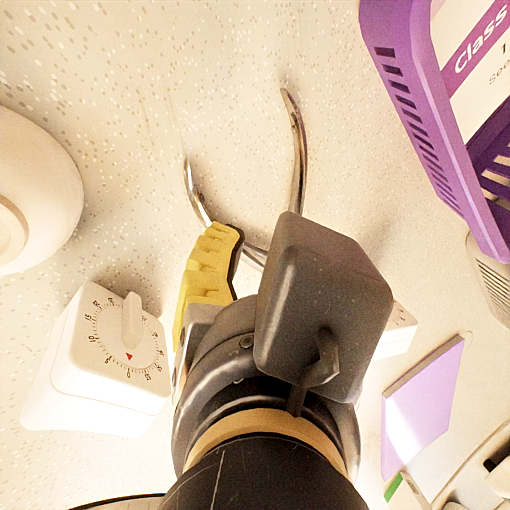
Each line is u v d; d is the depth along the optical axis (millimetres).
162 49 165
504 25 228
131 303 195
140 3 155
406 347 291
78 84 157
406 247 340
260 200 230
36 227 137
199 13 167
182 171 195
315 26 198
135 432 177
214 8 169
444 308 440
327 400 65
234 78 188
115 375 158
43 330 196
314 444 55
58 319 187
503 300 413
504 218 298
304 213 254
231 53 182
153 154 184
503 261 281
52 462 238
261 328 54
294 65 201
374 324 51
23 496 239
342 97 227
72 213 155
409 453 578
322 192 254
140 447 274
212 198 212
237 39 180
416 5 141
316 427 58
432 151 243
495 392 657
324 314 50
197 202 192
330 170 249
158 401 176
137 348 185
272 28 186
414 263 360
